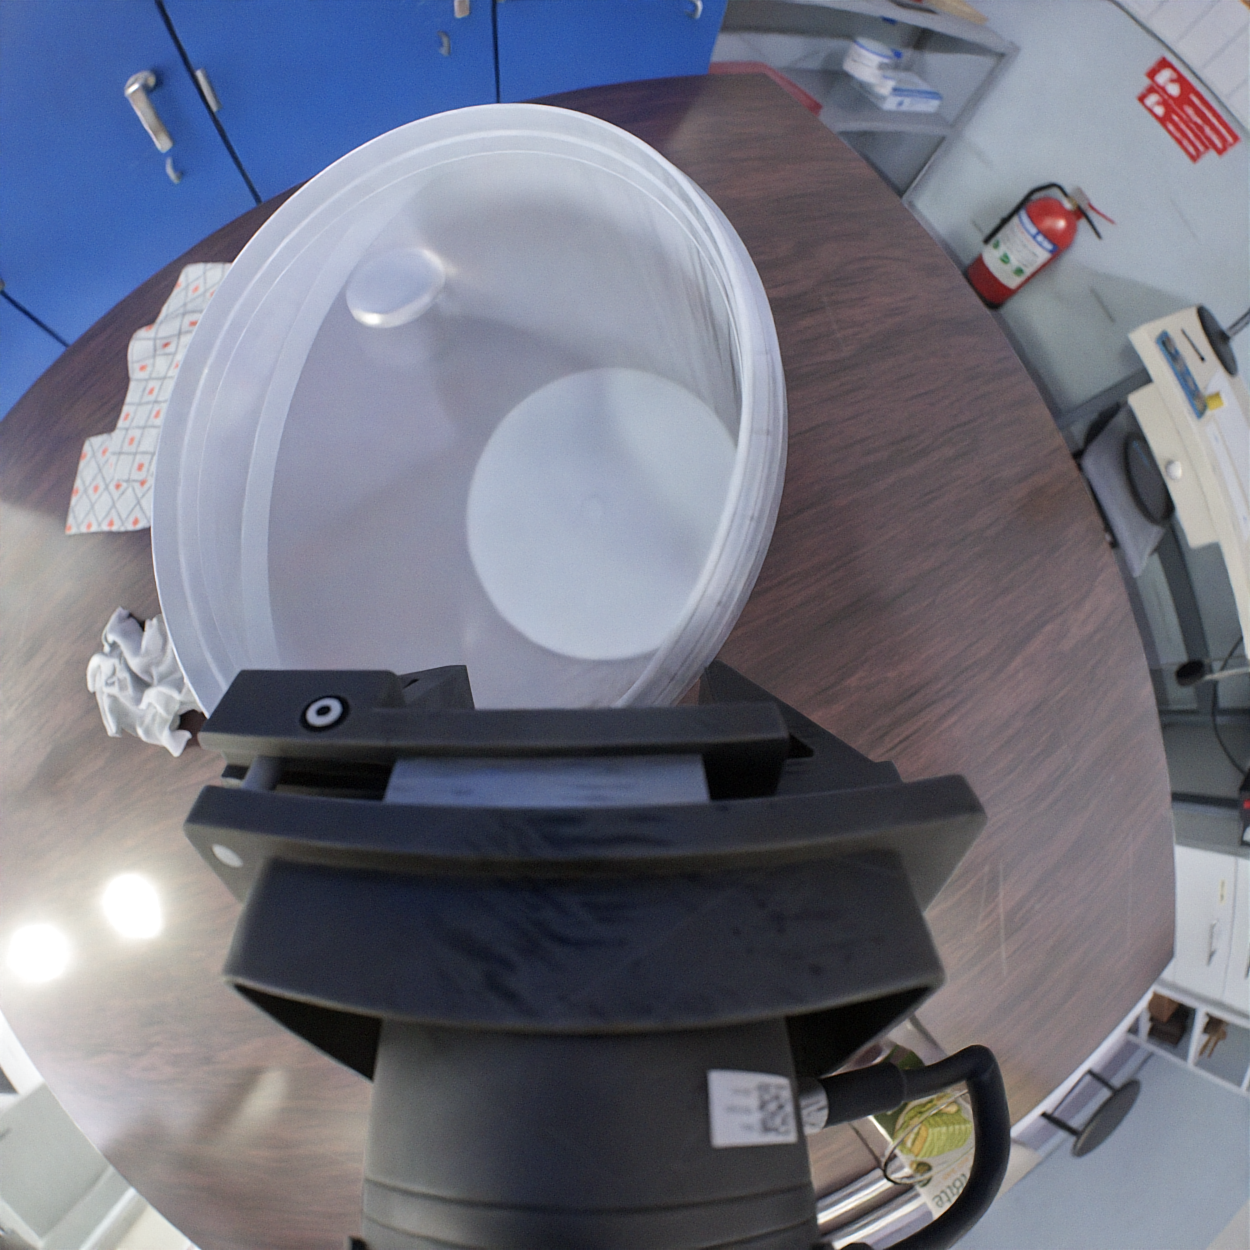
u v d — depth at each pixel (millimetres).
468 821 60
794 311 383
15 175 124
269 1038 289
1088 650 386
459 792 67
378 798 76
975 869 356
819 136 418
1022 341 1256
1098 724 382
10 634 288
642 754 73
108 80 126
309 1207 259
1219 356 563
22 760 279
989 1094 58
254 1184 254
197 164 302
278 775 73
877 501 373
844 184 410
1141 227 655
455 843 58
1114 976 365
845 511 370
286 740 70
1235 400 566
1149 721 391
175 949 287
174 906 292
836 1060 69
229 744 70
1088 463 793
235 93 251
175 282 335
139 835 294
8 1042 700
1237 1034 697
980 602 376
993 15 514
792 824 60
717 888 57
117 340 324
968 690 368
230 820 56
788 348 379
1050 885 363
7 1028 720
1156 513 797
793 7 649
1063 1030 353
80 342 318
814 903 55
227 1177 250
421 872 58
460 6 264
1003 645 375
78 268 292
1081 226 822
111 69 117
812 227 397
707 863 59
